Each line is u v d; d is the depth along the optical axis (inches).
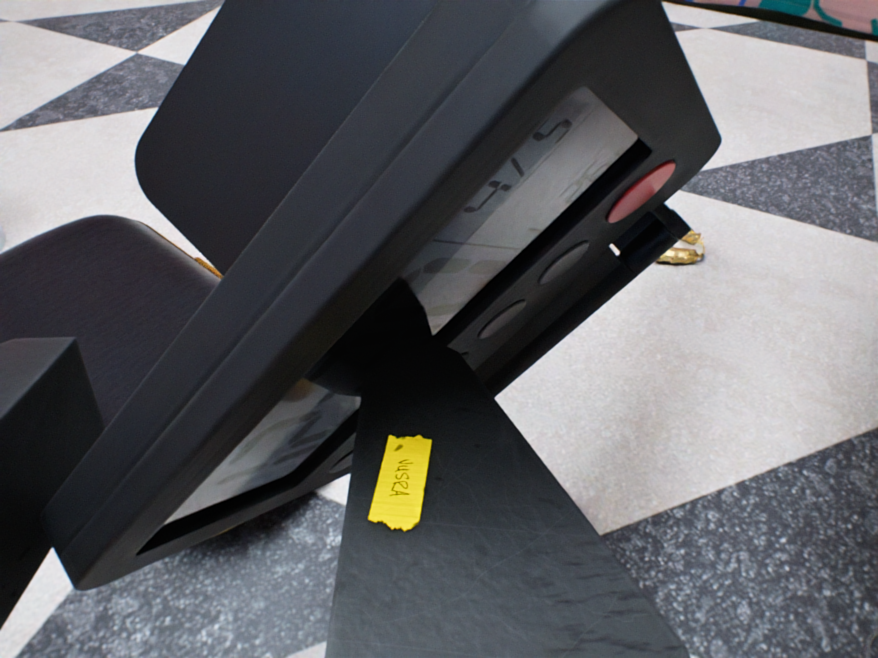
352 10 5.27
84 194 15.28
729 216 15.53
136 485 3.20
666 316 13.10
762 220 15.46
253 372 2.76
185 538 4.19
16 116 17.63
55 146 16.66
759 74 20.95
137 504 3.20
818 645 8.79
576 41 2.04
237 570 9.25
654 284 13.75
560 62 2.08
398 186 2.34
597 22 2.02
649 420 11.31
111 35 21.36
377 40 5.30
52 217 14.64
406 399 3.63
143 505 3.19
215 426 2.90
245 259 2.73
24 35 21.18
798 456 10.89
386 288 2.77
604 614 2.46
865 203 16.11
